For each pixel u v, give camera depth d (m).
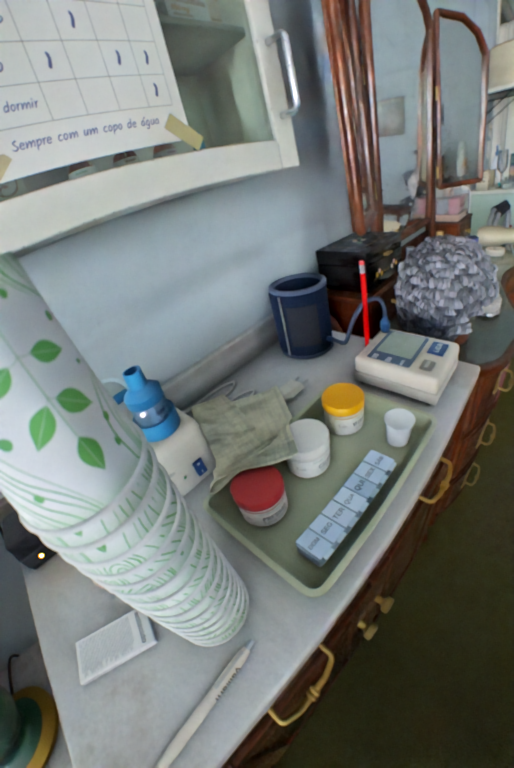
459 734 0.538
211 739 0.185
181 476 0.375
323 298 0.545
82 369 0.125
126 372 0.338
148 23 0.218
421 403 0.427
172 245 0.480
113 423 0.135
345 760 0.559
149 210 0.435
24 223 0.212
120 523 0.133
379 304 0.692
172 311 0.518
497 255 0.957
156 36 0.226
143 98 0.241
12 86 0.176
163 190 0.282
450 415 0.393
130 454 0.141
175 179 0.286
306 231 0.685
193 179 0.299
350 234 0.771
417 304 0.569
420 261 0.539
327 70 0.580
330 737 0.602
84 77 0.204
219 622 0.219
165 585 0.164
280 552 0.305
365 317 0.482
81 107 0.212
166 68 0.243
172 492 0.180
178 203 0.463
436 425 0.357
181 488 0.380
